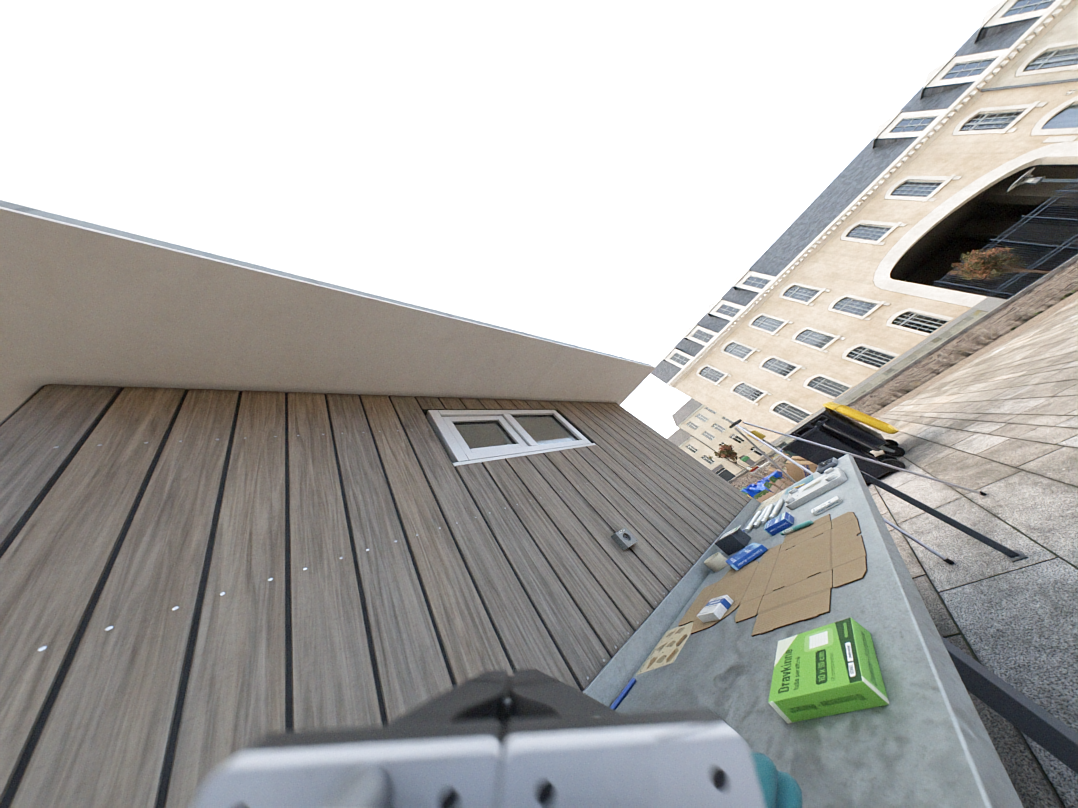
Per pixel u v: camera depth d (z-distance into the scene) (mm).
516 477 1265
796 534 951
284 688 502
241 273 842
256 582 612
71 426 740
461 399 1707
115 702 429
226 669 496
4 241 620
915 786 227
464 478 1133
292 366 1110
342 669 549
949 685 287
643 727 52
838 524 811
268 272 881
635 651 784
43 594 490
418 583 734
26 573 503
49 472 639
